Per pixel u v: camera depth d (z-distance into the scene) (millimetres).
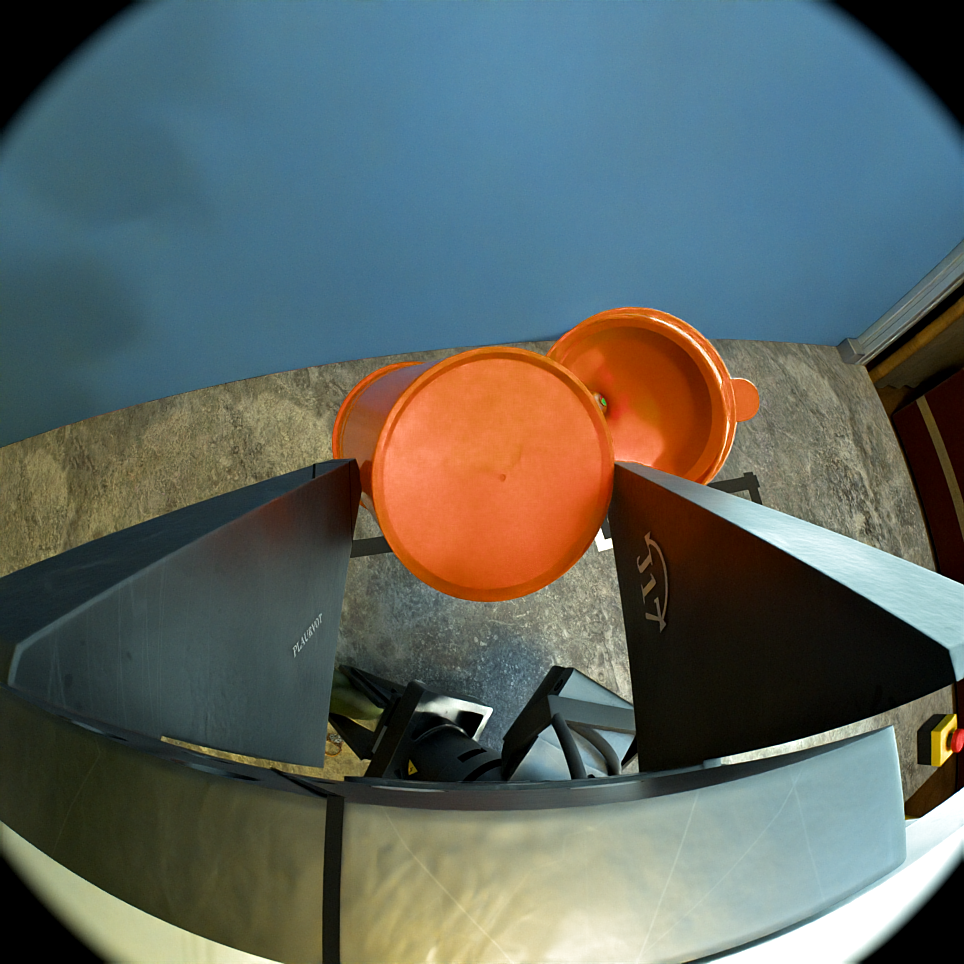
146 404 467
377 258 369
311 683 75
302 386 495
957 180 229
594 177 313
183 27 118
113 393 427
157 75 141
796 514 512
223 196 256
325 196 289
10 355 289
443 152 274
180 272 310
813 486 531
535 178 310
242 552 53
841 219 343
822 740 414
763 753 407
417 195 310
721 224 369
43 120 119
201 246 293
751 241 393
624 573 98
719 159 288
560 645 433
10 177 137
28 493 406
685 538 67
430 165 283
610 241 391
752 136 258
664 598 74
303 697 71
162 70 139
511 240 377
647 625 81
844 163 265
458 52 193
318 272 367
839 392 602
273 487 73
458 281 421
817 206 330
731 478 516
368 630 419
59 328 298
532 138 270
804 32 144
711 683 54
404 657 415
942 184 245
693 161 293
